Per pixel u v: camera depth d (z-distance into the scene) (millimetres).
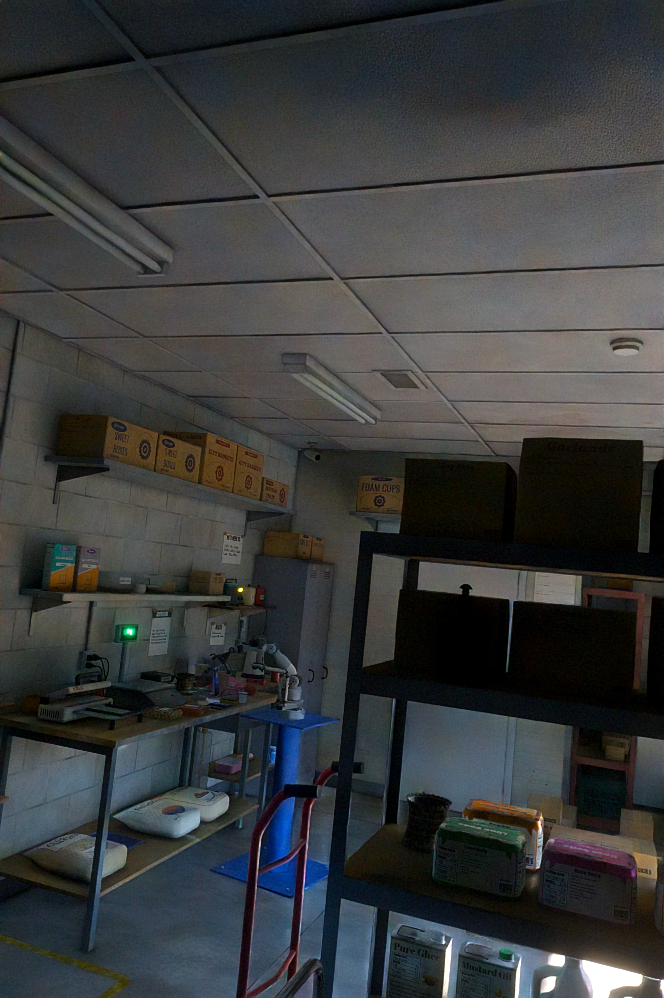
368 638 6450
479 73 1604
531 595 6049
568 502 1823
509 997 1937
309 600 6098
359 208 2247
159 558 4936
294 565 6069
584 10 1406
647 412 4306
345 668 6484
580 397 4121
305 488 6818
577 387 3924
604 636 1787
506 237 2336
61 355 3995
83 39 1624
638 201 2052
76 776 4293
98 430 3870
